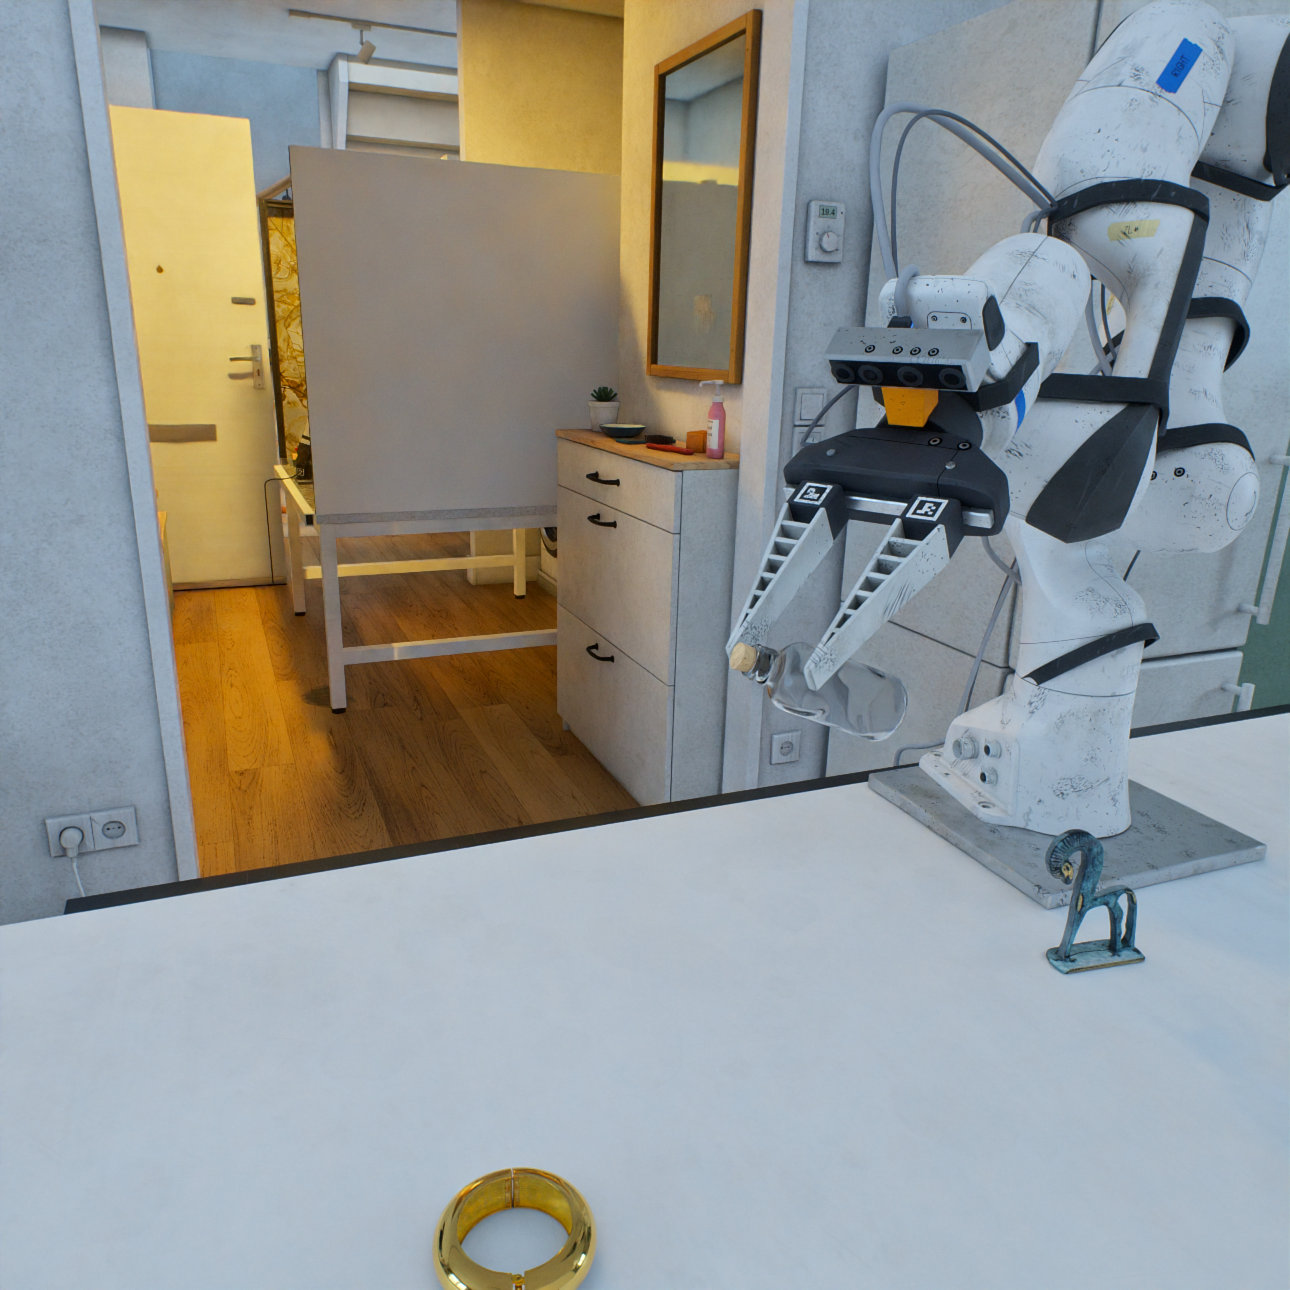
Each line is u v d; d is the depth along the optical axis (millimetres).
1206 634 2057
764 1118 637
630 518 2645
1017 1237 557
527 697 3721
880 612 544
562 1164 598
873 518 620
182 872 2027
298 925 831
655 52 2821
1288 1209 581
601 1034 709
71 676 1858
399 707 3590
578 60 4855
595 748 3073
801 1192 583
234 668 3960
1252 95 794
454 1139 614
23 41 1579
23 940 803
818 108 2103
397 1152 604
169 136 4532
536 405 3467
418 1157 600
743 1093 657
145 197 4563
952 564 2051
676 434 2922
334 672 3469
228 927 826
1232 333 898
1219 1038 723
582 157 4987
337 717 3483
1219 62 748
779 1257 541
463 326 3299
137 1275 523
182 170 4586
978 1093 663
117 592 1848
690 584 2462
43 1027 704
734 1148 613
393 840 2647
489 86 4736
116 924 827
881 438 613
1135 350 713
